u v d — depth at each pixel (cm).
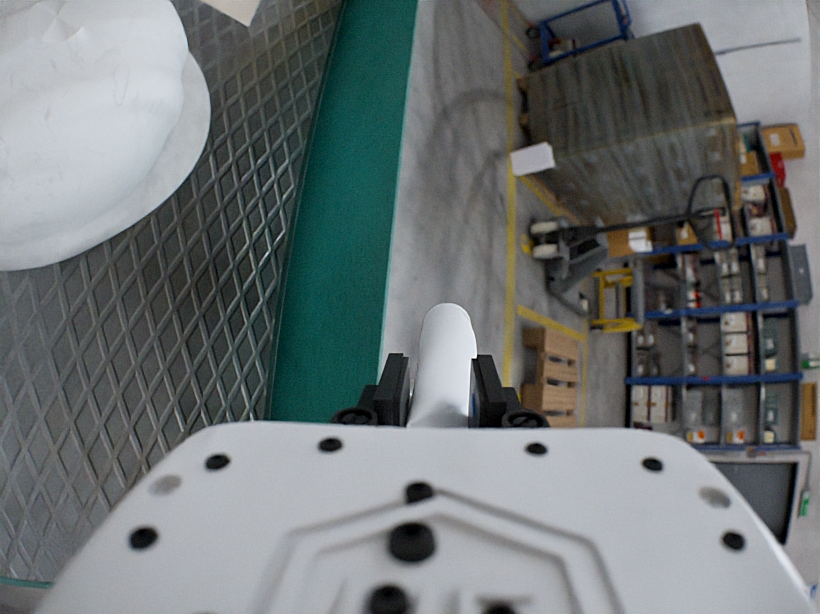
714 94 176.7
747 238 360.0
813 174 348.2
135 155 21.9
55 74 14.2
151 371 29.3
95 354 26.0
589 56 235.1
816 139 343.7
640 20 282.1
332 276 34.9
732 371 353.4
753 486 364.4
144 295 29.4
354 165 36.4
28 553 19.1
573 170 251.1
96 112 16.8
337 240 35.5
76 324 25.1
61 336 24.1
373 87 37.5
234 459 6.1
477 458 6.2
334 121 40.9
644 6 265.6
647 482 5.3
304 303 37.0
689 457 5.8
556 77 251.0
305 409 33.8
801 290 318.9
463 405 15.3
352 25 44.6
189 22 31.8
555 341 241.7
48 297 23.5
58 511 21.9
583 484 5.4
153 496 5.1
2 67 11.6
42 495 21.2
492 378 12.2
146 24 17.7
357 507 5.0
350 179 36.3
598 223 227.9
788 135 336.1
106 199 22.9
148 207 29.0
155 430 29.0
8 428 20.2
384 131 34.5
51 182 17.1
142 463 27.8
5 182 14.8
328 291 34.8
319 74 44.1
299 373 35.3
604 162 236.0
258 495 5.2
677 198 262.0
